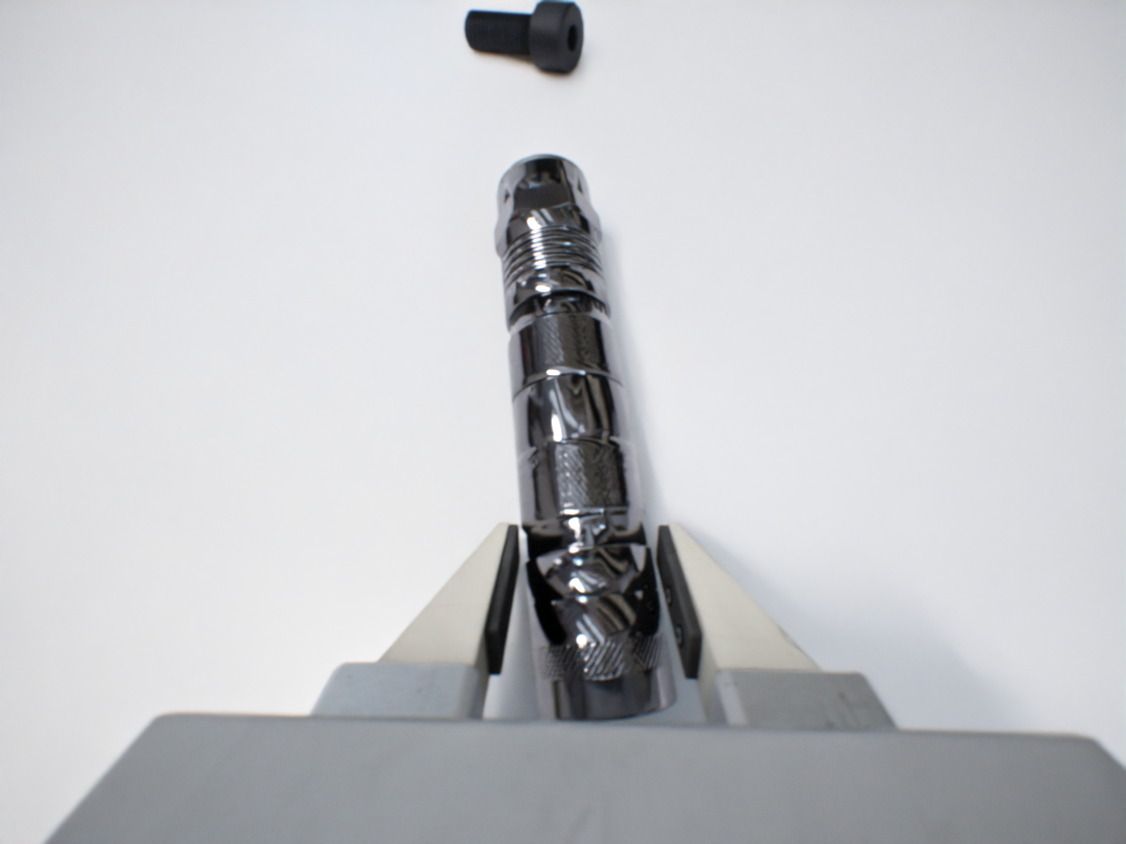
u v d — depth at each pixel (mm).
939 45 160
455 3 191
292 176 161
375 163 160
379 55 182
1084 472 106
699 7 178
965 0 168
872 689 58
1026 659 94
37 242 159
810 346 123
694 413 118
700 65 166
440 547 111
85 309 146
